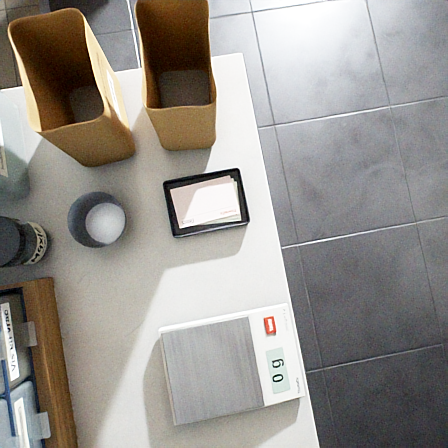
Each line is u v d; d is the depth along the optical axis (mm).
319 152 1472
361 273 1441
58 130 394
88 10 1476
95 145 464
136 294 536
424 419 1408
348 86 1499
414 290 1445
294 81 1490
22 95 552
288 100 1483
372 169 1476
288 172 1460
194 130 472
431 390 1417
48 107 452
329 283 1433
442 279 1453
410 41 1526
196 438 524
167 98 561
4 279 530
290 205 1450
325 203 1457
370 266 1445
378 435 1396
